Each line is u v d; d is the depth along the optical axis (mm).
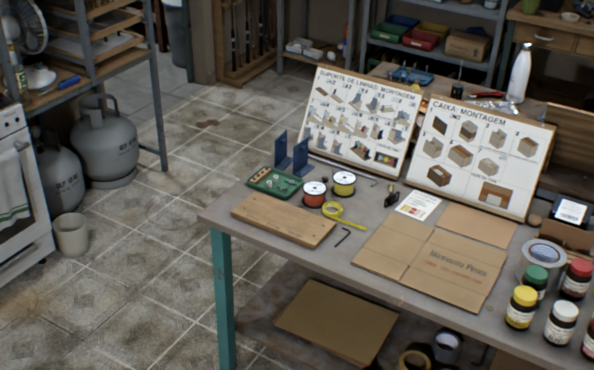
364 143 2389
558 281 1882
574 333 1755
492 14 3872
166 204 3516
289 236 2042
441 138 2264
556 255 1889
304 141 2337
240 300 2934
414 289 1874
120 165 3529
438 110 2266
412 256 1988
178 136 4114
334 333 2460
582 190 2217
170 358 2650
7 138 2606
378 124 2364
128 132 3523
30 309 2852
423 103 2712
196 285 3006
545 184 2254
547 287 1872
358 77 2394
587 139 2159
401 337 2489
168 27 4817
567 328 1670
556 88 4211
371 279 1909
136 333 2755
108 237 3273
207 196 3588
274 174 2346
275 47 5113
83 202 3510
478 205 2198
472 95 2776
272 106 4485
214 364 2631
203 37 4527
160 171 3780
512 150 2160
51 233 2993
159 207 3492
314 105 2474
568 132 2177
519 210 2155
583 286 1822
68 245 3080
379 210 2190
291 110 4444
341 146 2429
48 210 3212
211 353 2678
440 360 2393
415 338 2487
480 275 1926
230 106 4467
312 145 2482
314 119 2475
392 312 2559
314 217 2119
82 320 2808
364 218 2151
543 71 4274
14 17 2820
